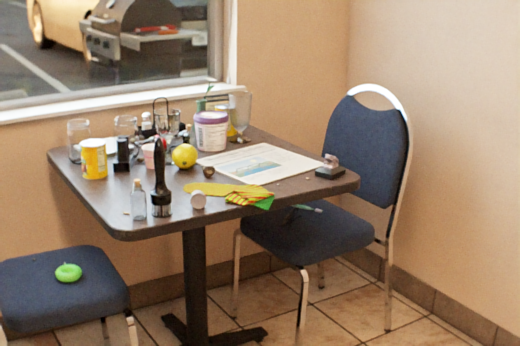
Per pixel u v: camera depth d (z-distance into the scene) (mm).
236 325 2415
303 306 2048
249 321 2443
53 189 2166
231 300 2435
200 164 1912
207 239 2592
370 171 2222
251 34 2406
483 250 2213
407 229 2555
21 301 1654
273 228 2159
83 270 1840
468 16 2081
